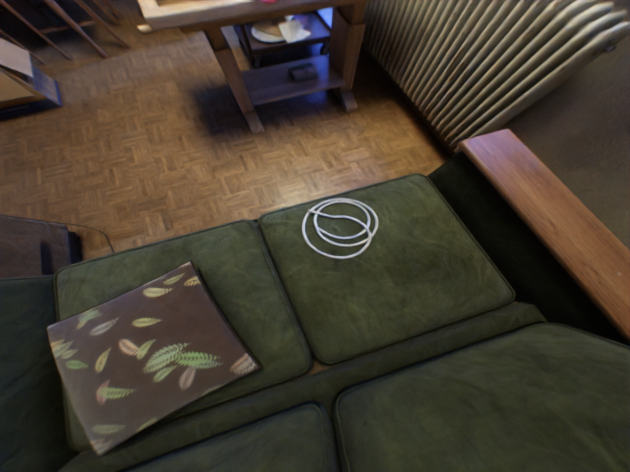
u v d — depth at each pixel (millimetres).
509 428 294
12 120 1273
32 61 1439
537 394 328
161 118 1281
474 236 630
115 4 1647
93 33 1535
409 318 523
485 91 777
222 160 1184
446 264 558
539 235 449
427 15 846
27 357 473
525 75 679
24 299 512
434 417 333
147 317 427
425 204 618
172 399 396
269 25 1360
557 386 333
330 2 731
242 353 445
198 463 372
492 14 676
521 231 492
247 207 1091
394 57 1094
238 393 488
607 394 302
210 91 1353
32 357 481
